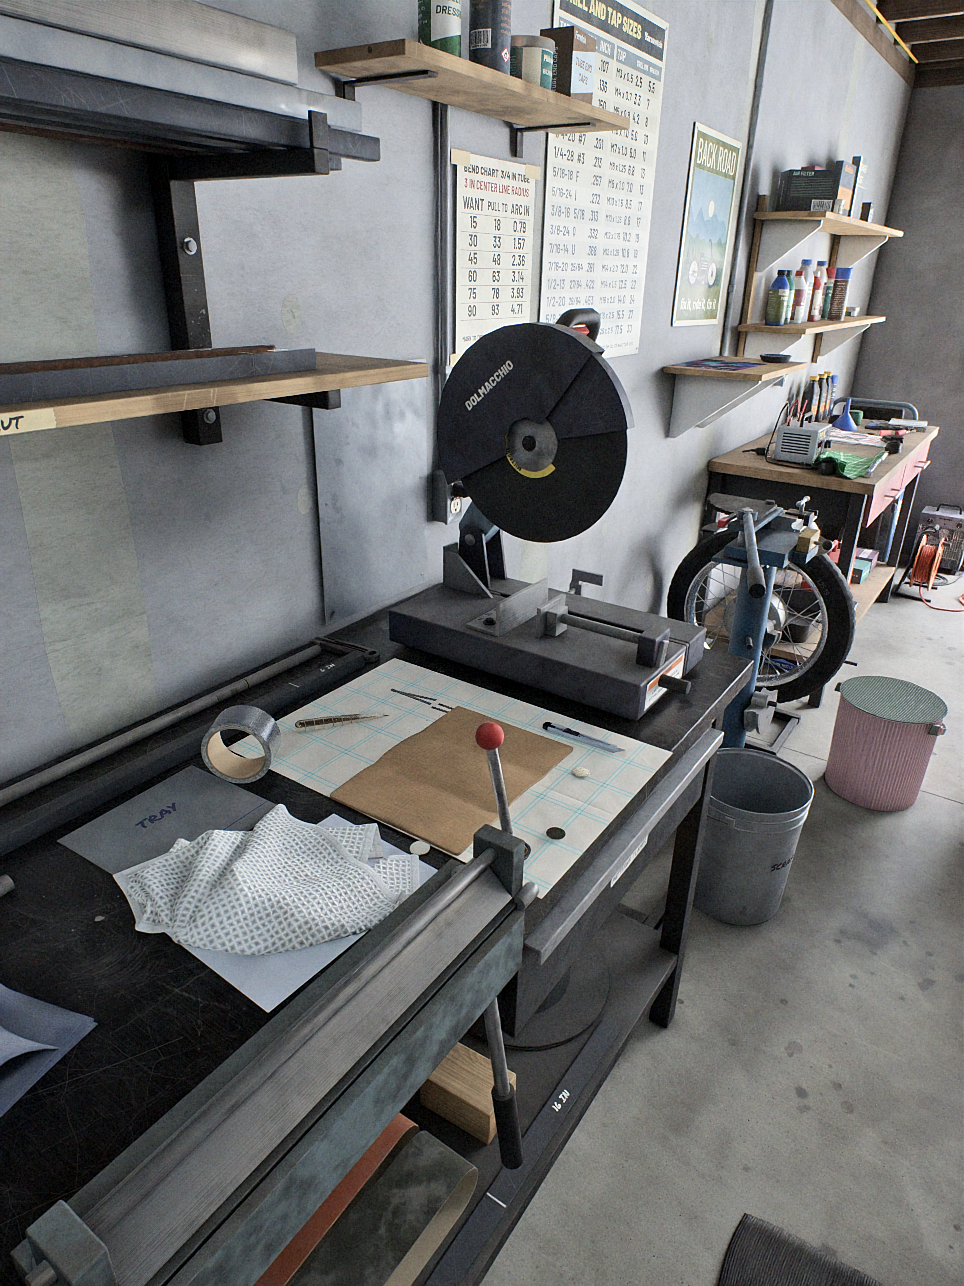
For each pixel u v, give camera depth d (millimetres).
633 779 1133
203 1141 583
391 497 1610
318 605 1526
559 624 1383
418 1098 1426
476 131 1557
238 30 866
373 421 1513
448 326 1603
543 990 1101
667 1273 1383
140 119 761
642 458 2593
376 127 1352
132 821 1023
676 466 2853
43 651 1102
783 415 3815
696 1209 1478
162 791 1082
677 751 1231
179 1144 557
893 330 4684
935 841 2465
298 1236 1140
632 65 1946
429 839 994
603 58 1838
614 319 2191
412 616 1455
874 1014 1879
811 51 2924
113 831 1004
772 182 2931
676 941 1728
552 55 1431
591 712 1305
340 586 1552
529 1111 1409
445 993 756
